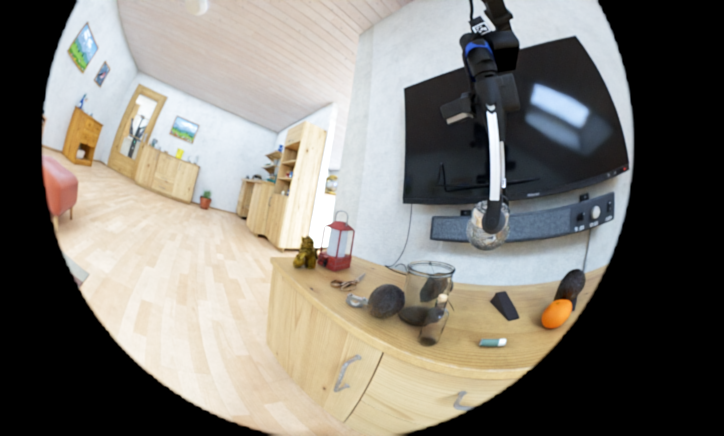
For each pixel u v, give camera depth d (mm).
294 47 1843
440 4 843
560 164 211
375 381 103
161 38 1458
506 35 147
